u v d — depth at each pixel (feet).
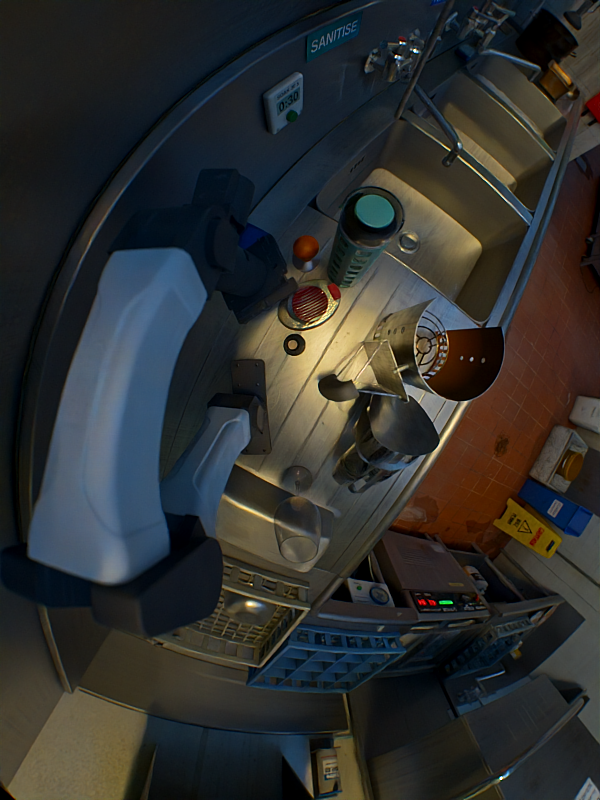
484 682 2.806
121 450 0.254
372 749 1.239
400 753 0.986
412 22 0.701
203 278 0.454
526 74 1.634
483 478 5.762
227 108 0.537
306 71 0.648
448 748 0.836
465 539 6.022
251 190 0.626
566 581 4.243
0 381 0.301
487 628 2.892
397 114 0.842
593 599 3.341
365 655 1.975
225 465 0.791
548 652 3.198
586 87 1.780
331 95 0.957
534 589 4.844
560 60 1.393
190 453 0.680
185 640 1.362
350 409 1.702
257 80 0.519
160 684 1.085
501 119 1.786
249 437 1.080
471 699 2.358
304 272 1.498
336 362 1.635
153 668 1.201
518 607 3.182
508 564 6.125
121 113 0.284
